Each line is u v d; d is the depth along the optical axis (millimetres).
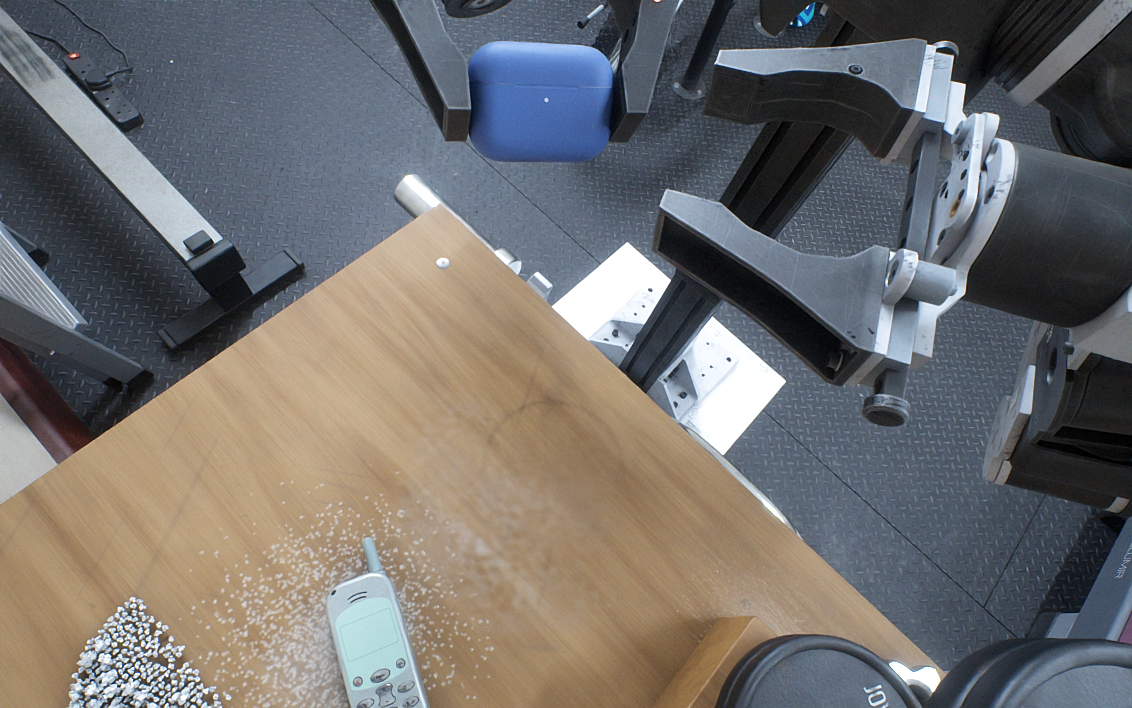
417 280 567
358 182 1619
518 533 492
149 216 1191
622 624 477
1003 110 2132
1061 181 198
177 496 465
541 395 541
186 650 427
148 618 431
